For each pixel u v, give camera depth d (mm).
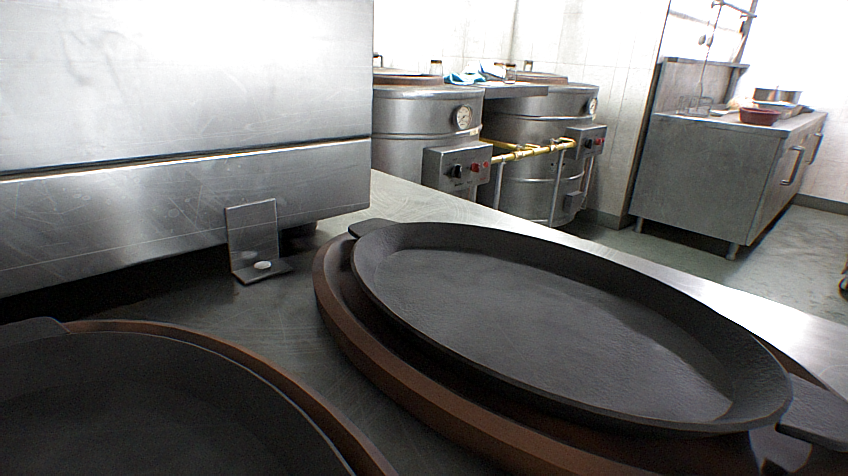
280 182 360
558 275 341
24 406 194
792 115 2925
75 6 242
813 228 3273
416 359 247
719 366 248
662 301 298
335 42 358
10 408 193
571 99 2354
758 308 351
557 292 316
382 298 294
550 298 308
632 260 422
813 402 203
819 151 3644
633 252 2664
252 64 317
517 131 2389
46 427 185
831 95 3524
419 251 367
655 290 304
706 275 2428
